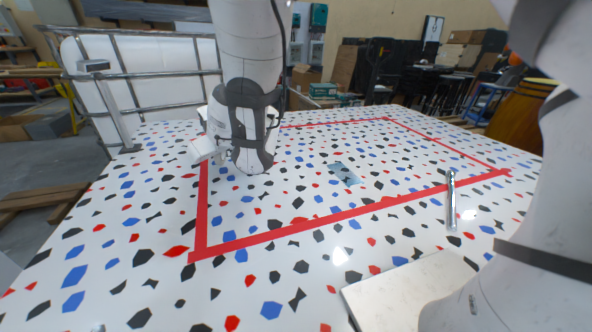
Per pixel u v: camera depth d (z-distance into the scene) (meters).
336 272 0.386
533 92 1.902
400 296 0.341
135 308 0.324
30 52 3.713
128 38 1.173
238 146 0.386
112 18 3.378
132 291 0.346
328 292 0.355
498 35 4.878
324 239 0.450
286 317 0.321
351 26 5.395
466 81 3.291
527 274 0.178
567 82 0.114
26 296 0.334
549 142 0.186
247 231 0.461
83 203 0.519
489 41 5.046
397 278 0.367
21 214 1.439
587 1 0.086
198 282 0.362
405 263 0.407
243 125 0.335
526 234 0.186
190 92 1.418
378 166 0.724
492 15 6.745
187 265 0.388
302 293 0.352
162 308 0.326
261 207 0.528
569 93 0.173
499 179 0.679
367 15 5.387
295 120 1.109
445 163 0.759
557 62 0.111
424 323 0.296
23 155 2.113
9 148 2.227
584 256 0.155
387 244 0.444
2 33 3.310
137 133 0.895
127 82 1.190
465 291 0.248
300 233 0.461
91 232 0.445
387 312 0.320
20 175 1.823
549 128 0.191
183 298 0.339
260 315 0.322
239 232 0.458
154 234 0.446
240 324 0.311
